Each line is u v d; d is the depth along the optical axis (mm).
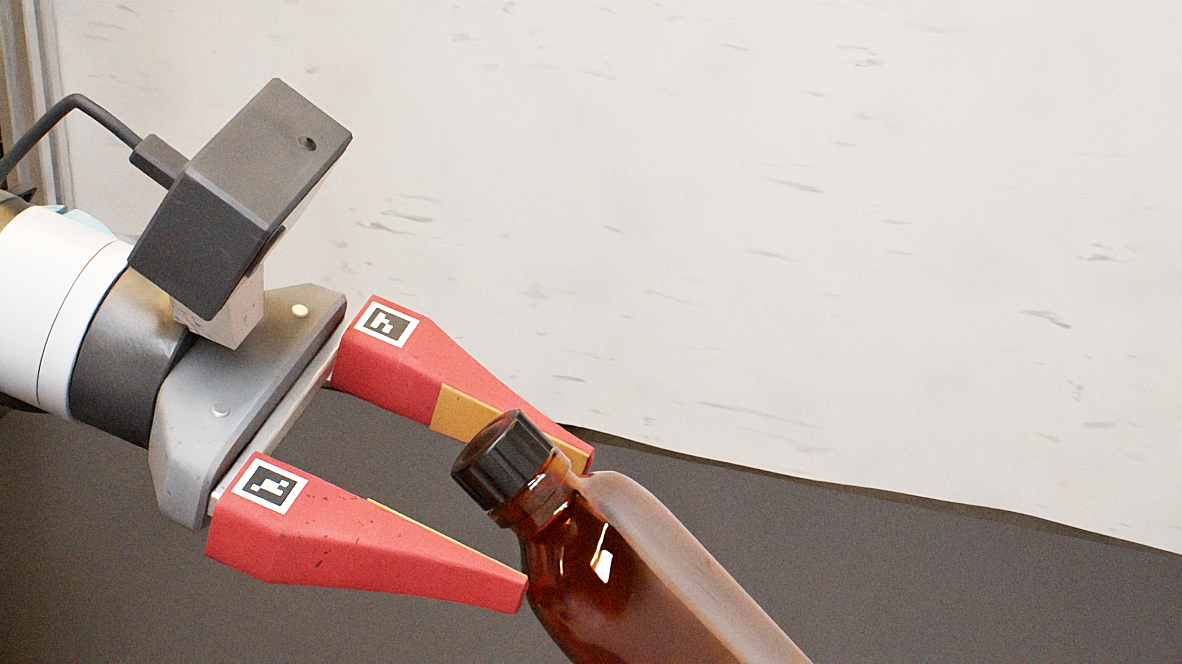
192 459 623
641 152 1175
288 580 626
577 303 1240
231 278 606
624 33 1148
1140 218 1087
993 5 1067
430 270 1254
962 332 1155
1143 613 1104
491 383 698
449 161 1218
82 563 1130
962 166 1111
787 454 1224
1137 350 1119
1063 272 1119
